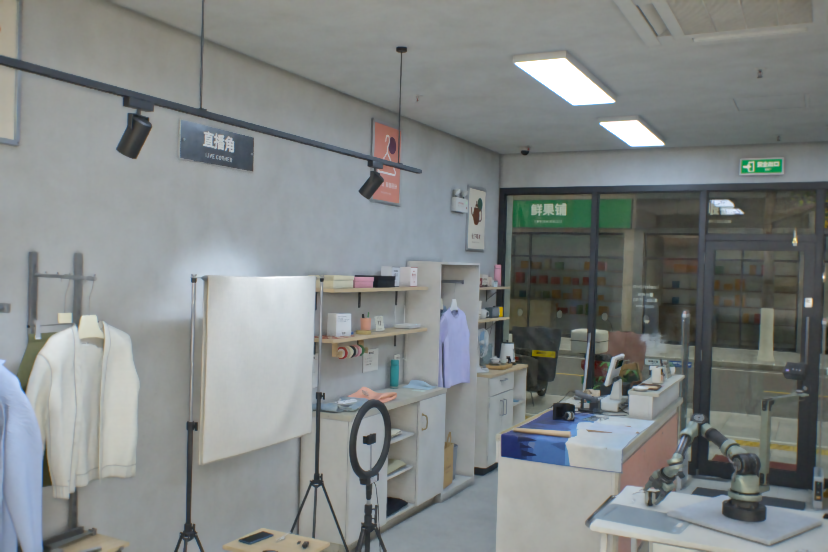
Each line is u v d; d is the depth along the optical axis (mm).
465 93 5401
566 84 4889
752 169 7125
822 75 4654
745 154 7173
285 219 4957
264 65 4721
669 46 4025
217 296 3954
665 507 3505
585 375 7700
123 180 3798
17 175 3298
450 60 4553
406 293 6427
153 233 3980
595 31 3926
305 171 5131
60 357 3065
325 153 5330
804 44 4046
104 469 3333
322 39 4201
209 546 4430
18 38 3263
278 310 4408
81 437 3218
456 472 6950
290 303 4503
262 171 4737
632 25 3700
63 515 3557
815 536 3169
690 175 7383
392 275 5931
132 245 3861
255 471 4774
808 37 3926
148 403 3989
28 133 3337
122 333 3371
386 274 5939
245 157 4574
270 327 4344
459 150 7287
